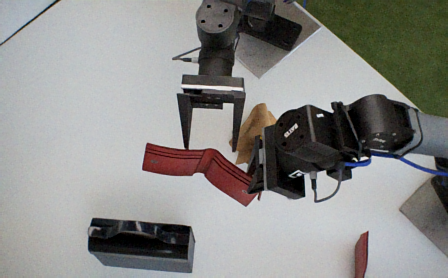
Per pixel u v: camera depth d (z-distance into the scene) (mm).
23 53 1587
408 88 2497
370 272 1380
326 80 1552
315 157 908
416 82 2507
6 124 1515
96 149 1490
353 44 2571
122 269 1386
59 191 1452
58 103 1534
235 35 1104
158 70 1565
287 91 1542
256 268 1386
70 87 1550
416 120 922
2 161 1480
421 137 914
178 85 1549
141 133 1504
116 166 1474
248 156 1454
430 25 2606
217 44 1081
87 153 1486
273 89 1544
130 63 1573
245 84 1549
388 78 2514
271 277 1379
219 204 1440
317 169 962
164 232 1239
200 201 1443
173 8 1631
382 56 2550
